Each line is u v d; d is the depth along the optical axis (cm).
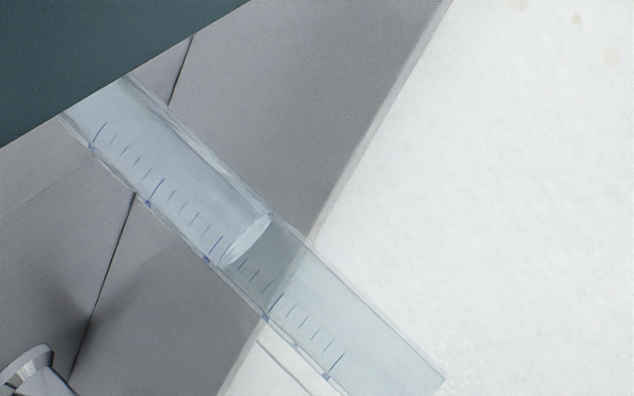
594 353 57.7
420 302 63.5
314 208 61.6
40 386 75.8
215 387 76.4
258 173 62.9
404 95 56.7
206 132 63.8
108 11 25.6
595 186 52.6
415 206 60.0
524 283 58.2
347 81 55.6
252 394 78.0
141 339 79.0
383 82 54.3
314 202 61.4
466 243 59.2
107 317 80.2
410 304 64.0
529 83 51.9
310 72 56.8
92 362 84.8
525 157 54.1
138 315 77.7
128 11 26.4
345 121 57.0
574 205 53.8
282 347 73.3
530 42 50.8
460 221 58.7
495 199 56.5
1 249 60.9
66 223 65.5
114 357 82.5
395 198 60.6
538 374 60.8
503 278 58.8
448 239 59.8
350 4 53.1
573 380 59.5
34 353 76.2
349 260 65.2
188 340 75.5
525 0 49.9
